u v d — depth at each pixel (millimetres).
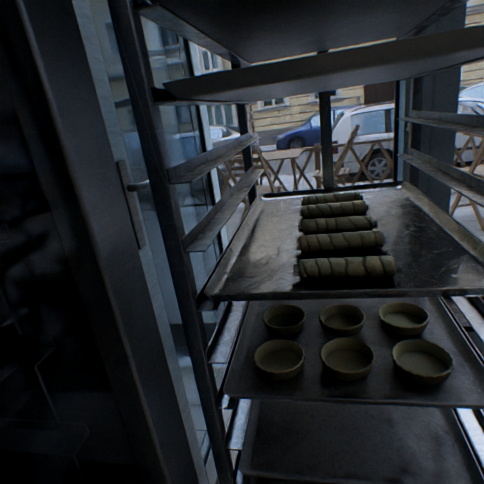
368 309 737
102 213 335
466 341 582
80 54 316
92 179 323
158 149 403
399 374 556
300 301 805
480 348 1348
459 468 583
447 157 1298
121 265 361
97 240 325
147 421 403
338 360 599
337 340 623
